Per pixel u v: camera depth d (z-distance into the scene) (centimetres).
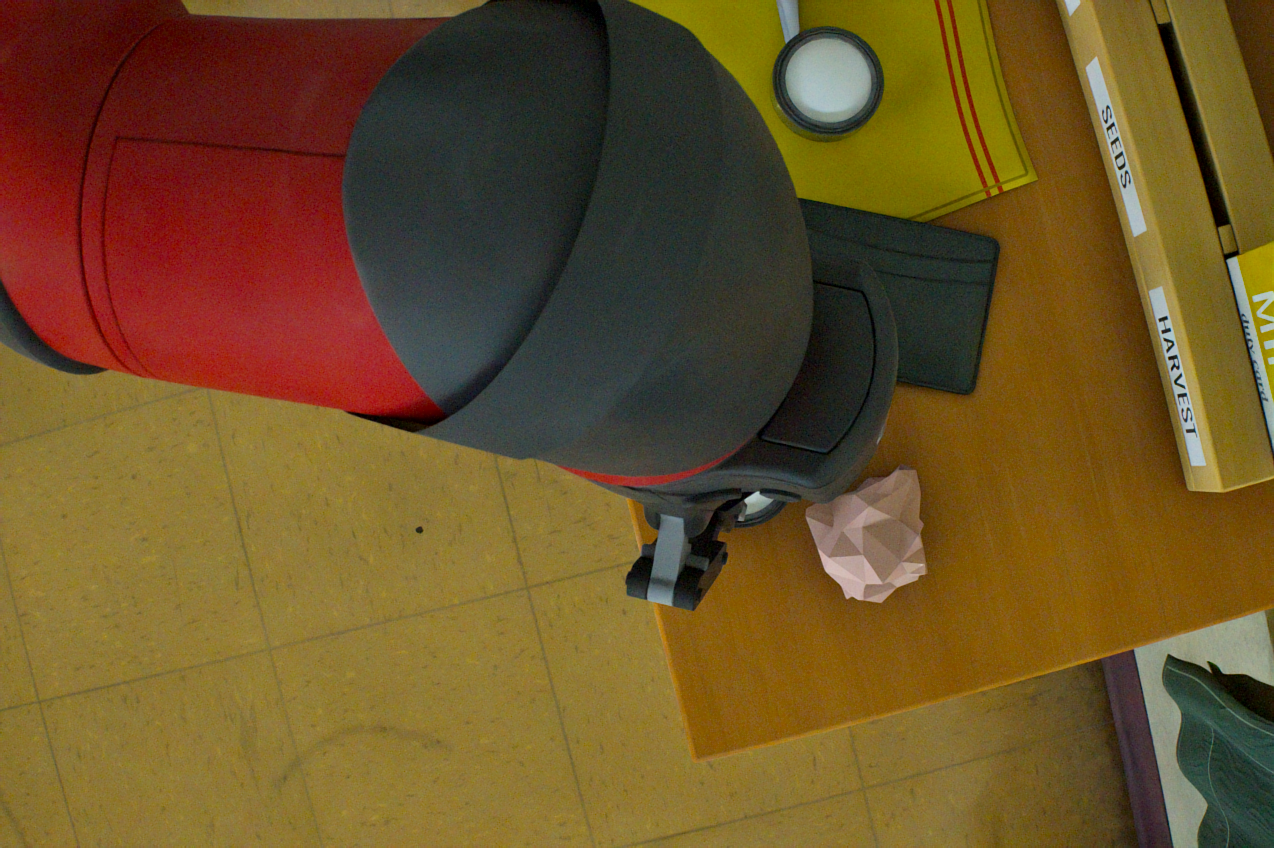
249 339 28.3
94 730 158.5
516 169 25.1
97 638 158.6
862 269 37.2
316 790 157.3
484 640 156.8
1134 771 152.3
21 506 159.2
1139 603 63.2
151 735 158.2
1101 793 153.7
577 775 156.1
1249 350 58.7
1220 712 85.9
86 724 158.5
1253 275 56.1
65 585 158.9
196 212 27.3
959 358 63.2
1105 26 59.0
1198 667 92.9
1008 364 63.7
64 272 28.5
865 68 62.2
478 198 25.3
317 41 28.2
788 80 62.2
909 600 63.7
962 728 154.5
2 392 159.6
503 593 156.8
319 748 157.4
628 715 156.0
